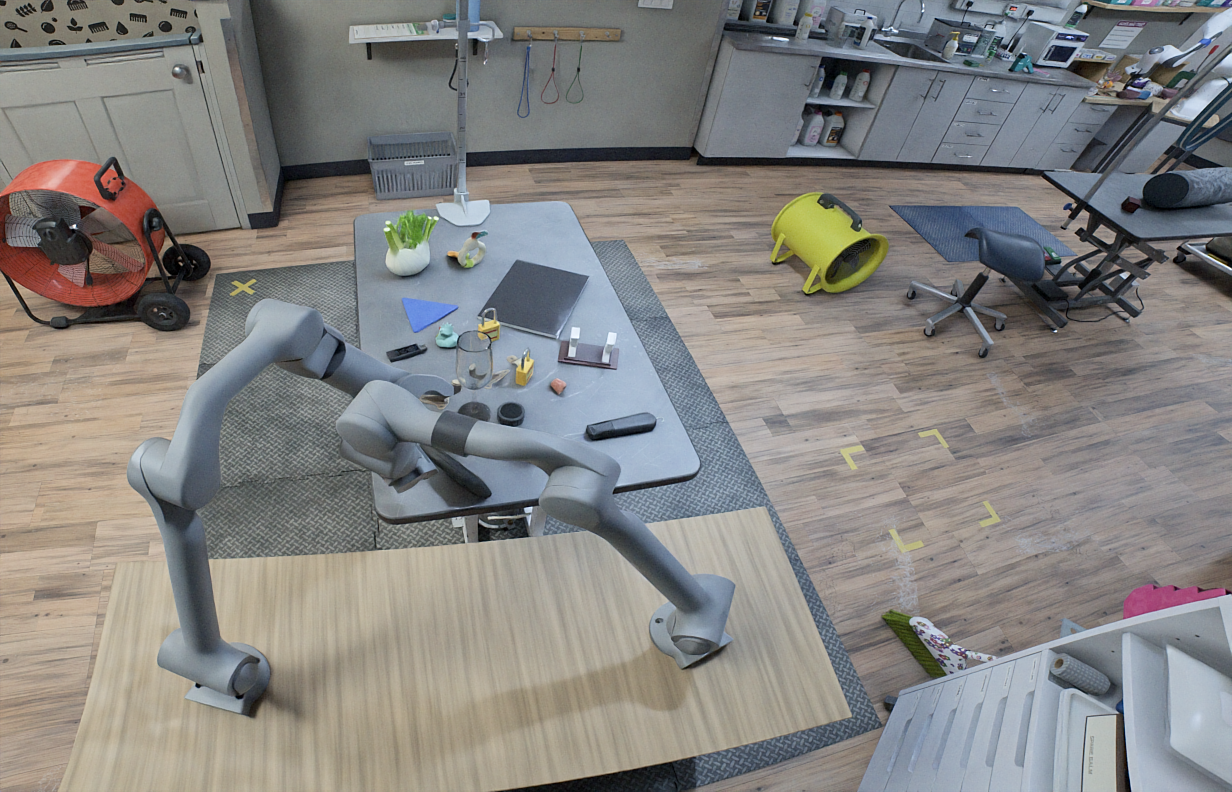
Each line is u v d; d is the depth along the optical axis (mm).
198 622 650
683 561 986
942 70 3335
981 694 1158
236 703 738
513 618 899
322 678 802
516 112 3265
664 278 2862
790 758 1430
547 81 3149
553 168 3526
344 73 2866
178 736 717
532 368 1209
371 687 801
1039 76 3503
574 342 1243
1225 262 3298
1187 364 2765
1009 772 940
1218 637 831
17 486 1811
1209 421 2463
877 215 3497
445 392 934
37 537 1694
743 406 2339
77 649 1474
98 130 2313
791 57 3121
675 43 3097
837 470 2147
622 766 745
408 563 950
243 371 629
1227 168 2446
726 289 2841
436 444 641
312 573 920
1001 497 2087
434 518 1006
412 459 799
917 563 1881
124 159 2455
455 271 1440
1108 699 994
